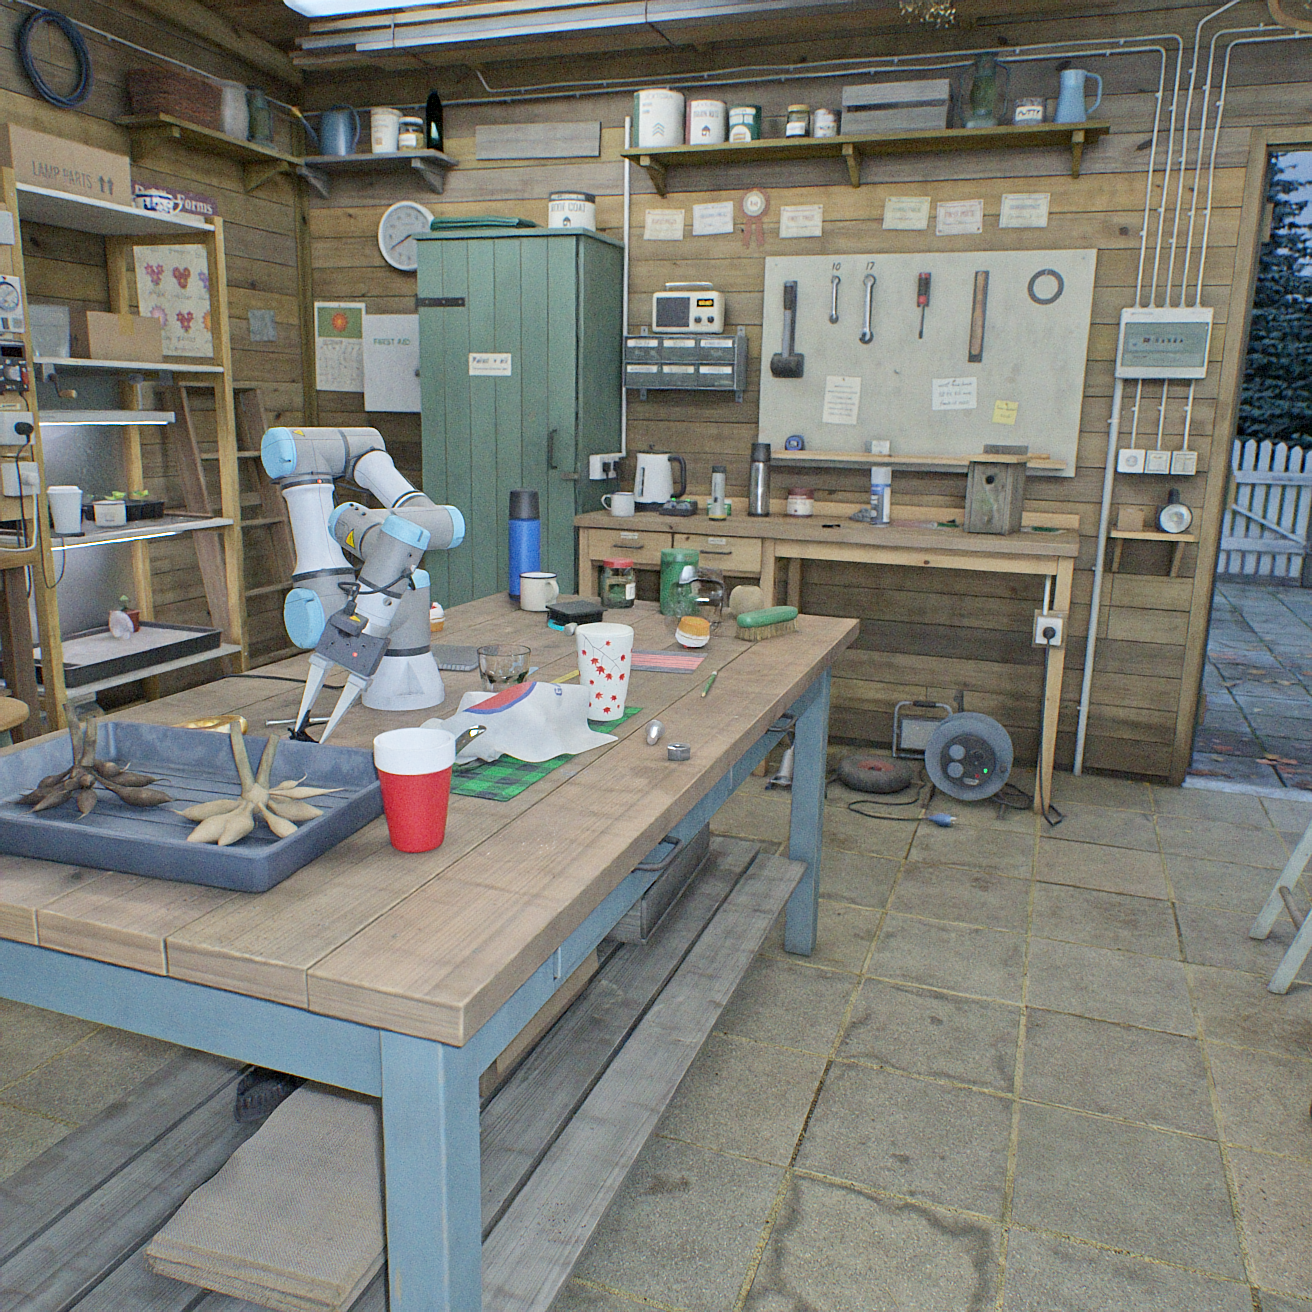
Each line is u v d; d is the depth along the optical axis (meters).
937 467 3.925
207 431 4.237
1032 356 3.748
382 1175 1.426
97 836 1.088
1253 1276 1.674
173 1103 1.639
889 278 3.855
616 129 4.102
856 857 3.204
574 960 1.237
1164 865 3.199
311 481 1.609
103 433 3.763
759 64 3.885
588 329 3.944
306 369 4.736
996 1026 2.339
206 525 3.633
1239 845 3.359
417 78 4.328
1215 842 3.379
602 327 4.058
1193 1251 1.719
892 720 4.188
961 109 3.694
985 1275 1.663
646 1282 1.636
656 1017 1.898
